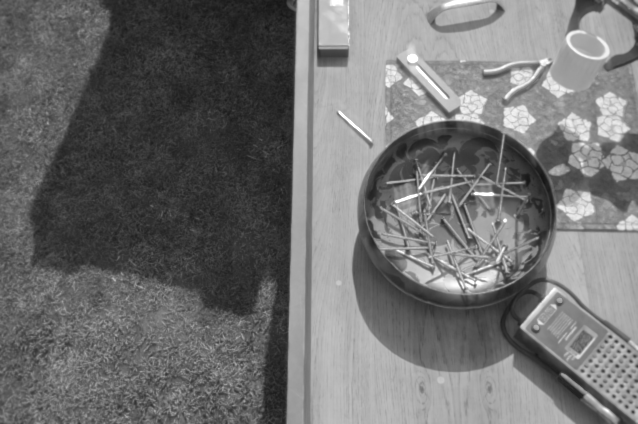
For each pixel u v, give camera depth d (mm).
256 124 2268
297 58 1086
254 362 1941
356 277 1144
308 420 984
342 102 1292
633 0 1124
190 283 2048
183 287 2044
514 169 1173
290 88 2338
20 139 2265
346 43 1323
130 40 2423
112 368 1945
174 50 2414
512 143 1145
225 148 2243
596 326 1057
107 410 1890
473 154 1193
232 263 2073
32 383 1927
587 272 1140
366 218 1088
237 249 2092
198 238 2110
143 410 1894
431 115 1272
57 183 2200
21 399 1911
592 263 1147
